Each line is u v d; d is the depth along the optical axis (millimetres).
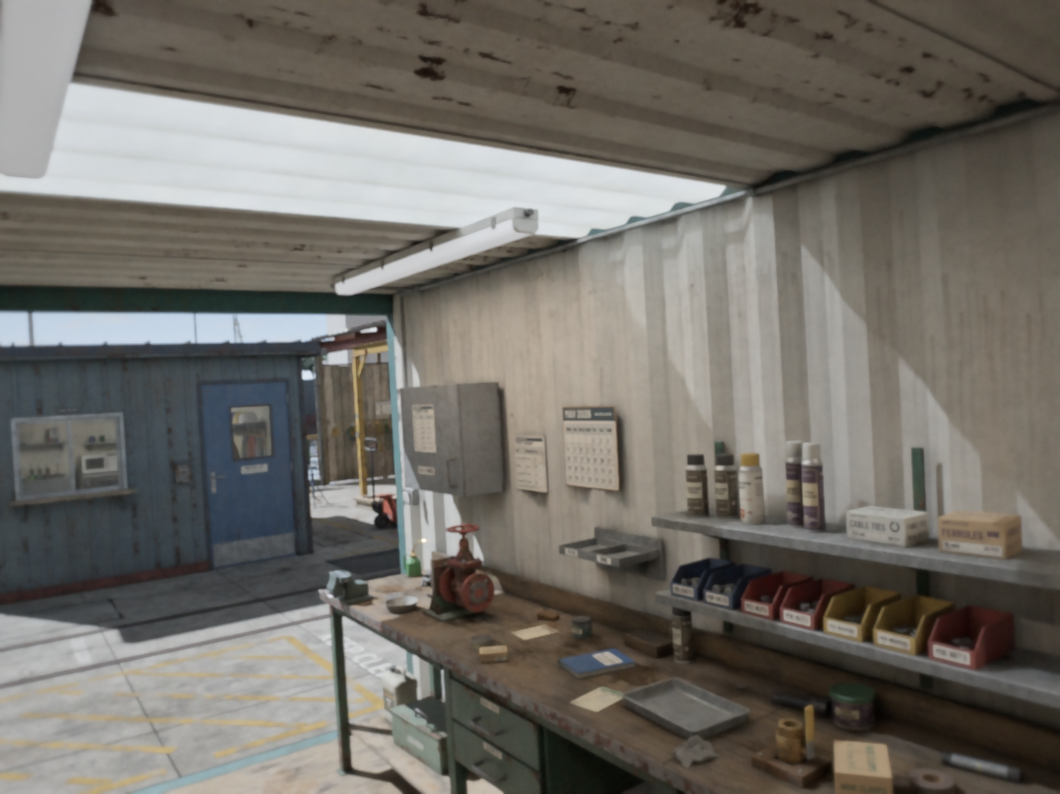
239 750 4009
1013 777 1652
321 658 5397
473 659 2647
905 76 1519
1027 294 1751
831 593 2010
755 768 1796
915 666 1737
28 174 1531
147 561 8089
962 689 1883
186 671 5257
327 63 1300
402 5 1119
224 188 2034
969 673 1638
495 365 3585
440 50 1321
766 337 2311
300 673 5120
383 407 17058
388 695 3714
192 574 8304
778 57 1375
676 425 2674
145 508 8091
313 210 2335
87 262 2906
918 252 1954
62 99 1187
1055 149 1663
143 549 8069
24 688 5049
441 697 4026
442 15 1157
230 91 1392
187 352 8084
